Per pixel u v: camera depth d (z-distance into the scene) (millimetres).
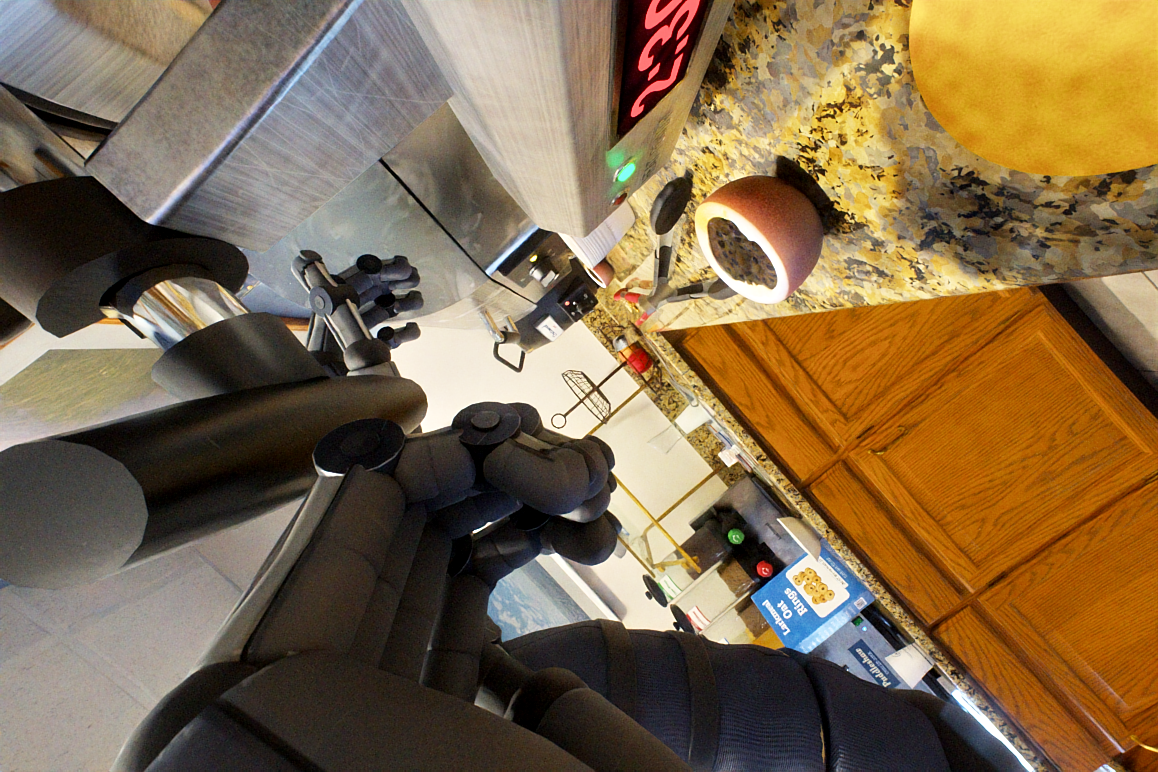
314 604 56
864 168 154
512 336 723
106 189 102
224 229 112
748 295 224
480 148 183
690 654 260
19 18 115
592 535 113
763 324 1186
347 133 114
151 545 71
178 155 96
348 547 63
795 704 255
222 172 99
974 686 1319
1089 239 116
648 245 467
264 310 1111
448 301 521
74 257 97
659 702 238
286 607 55
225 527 83
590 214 200
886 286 190
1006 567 1264
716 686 250
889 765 253
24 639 1398
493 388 1823
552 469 77
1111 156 93
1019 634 1283
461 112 148
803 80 148
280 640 52
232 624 55
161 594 1680
